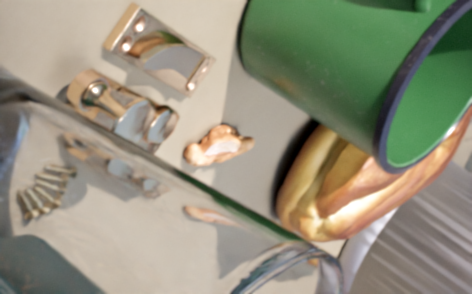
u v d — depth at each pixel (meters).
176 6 0.416
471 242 0.671
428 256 0.674
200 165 0.484
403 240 0.683
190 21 0.429
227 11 0.445
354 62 0.424
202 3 0.428
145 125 0.376
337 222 0.563
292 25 0.437
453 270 0.667
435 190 0.695
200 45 0.444
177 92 0.451
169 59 0.413
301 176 0.552
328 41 0.429
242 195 0.551
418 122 0.486
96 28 0.386
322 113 0.448
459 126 0.598
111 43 0.392
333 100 0.436
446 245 0.673
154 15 0.408
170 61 0.414
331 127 0.454
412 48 0.412
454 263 0.668
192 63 0.425
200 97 0.467
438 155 0.601
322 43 0.431
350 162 0.544
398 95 0.414
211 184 0.519
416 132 0.483
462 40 0.482
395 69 0.415
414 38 0.413
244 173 0.539
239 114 0.501
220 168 0.517
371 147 0.438
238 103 0.495
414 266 0.677
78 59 0.388
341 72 0.428
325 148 0.550
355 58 0.423
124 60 0.410
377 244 0.689
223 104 0.485
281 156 0.560
